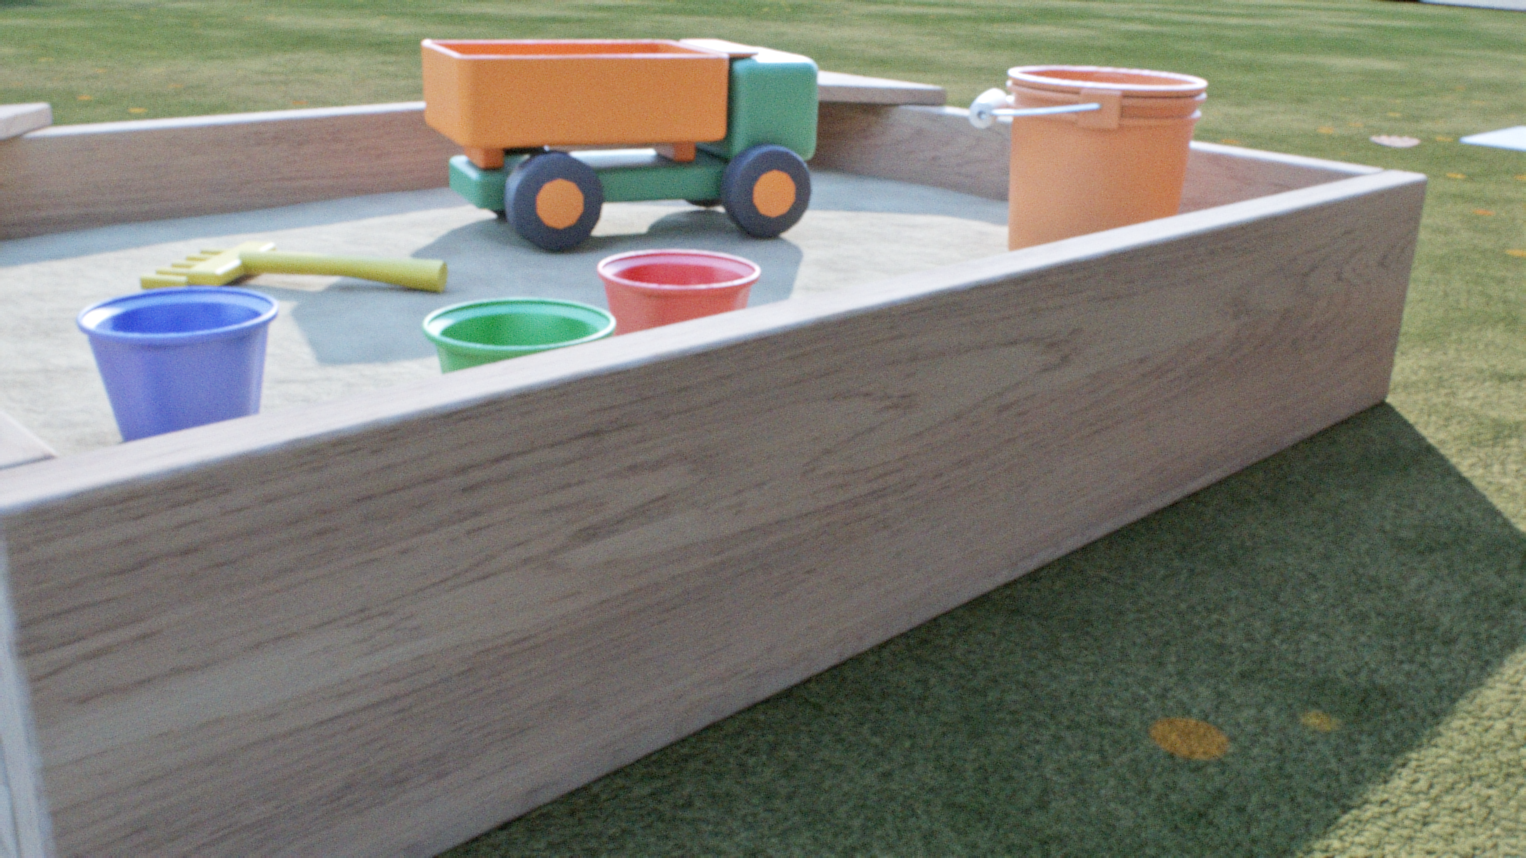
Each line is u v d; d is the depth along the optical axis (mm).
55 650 449
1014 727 703
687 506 640
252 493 484
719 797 638
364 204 1316
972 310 757
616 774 652
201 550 476
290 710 518
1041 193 1135
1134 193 1112
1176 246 897
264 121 1262
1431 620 831
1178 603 842
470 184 1146
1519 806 650
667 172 1196
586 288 1036
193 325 736
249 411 702
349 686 534
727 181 1198
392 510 527
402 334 908
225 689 497
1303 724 715
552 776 624
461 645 568
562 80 1108
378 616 535
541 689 605
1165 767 673
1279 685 752
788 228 1224
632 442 605
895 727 700
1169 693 740
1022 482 839
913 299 719
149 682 475
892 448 738
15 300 957
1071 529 896
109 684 465
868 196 1439
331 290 1010
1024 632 800
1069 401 853
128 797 481
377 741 550
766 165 1195
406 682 553
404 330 917
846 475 717
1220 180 1273
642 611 637
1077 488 887
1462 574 895
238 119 1247
